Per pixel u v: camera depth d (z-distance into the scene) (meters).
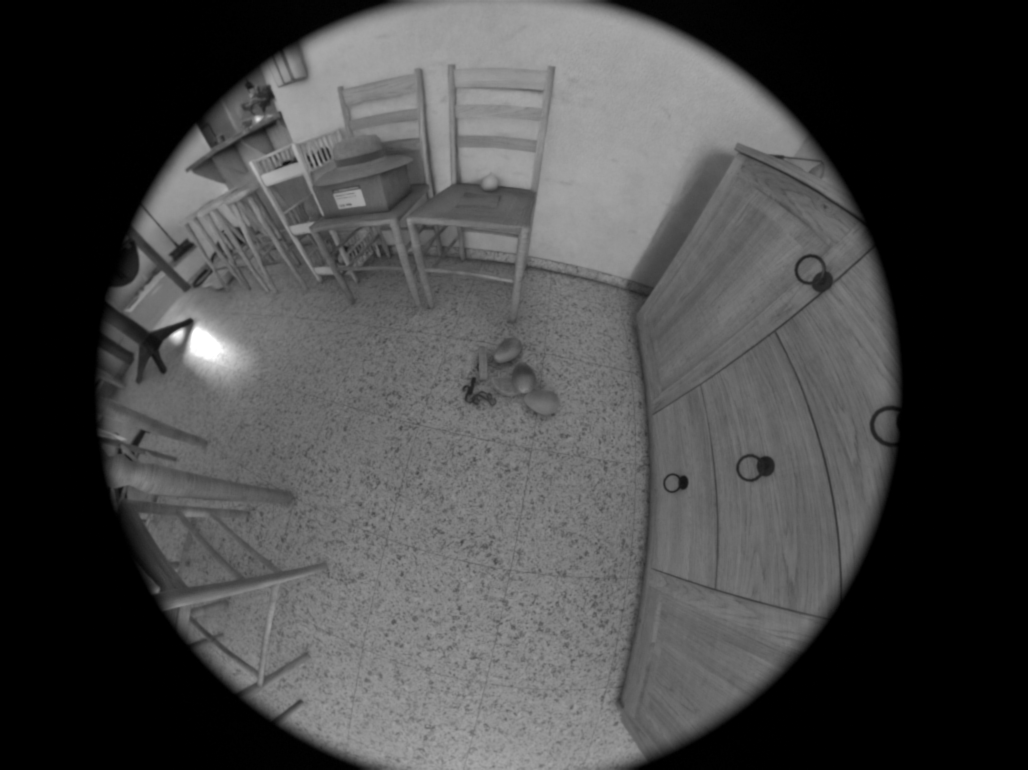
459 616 0.510
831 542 0.130
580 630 0.491
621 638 0.469
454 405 0.820
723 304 0.453
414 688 0.382
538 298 1.089
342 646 0.419
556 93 0.467
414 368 0.883
